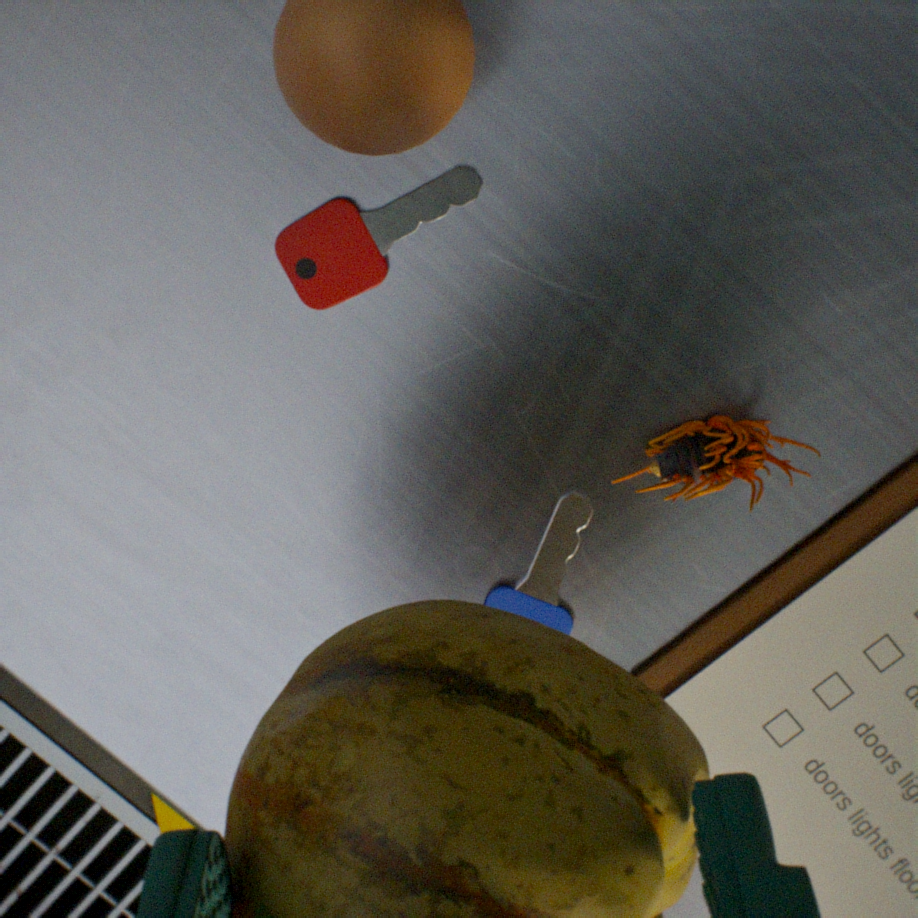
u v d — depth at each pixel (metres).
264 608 0.405
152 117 0.377
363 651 0.290
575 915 0.259
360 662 0.288
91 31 0.373
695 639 0.401
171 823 1.341
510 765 0.264
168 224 0.383
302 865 0.268
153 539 0.401
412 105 0.328
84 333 0.389
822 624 0.399
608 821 0.264
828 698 0.403
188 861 0.266
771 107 0.375
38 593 0.404
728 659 0.401
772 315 0.386
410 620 0.292
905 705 0.403
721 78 0.374
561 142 0.377
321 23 0.321
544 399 0.391
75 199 0.382
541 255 0.383
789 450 0.393
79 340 0.390
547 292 0.385
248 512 0.399
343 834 0.266
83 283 0.387
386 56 0.318
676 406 0.391
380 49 0.318
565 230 0.382
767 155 0.377
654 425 0.392
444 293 0.386
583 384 0.390
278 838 0.274
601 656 0.292
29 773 1.627
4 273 0.386
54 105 0.377
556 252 0.383
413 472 0.396
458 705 0.272
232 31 0.373
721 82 0.374
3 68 0.375
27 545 0.402
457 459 0.395
